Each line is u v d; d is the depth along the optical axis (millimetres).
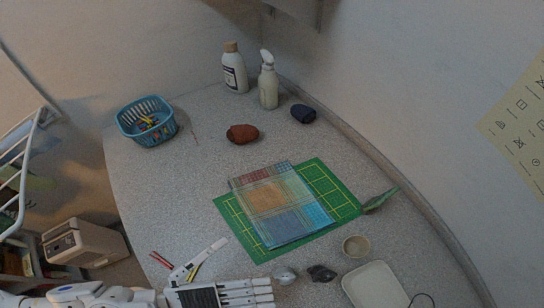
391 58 342
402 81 364
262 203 541
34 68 334
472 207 373
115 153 651
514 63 140
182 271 322
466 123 295
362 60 410
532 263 235
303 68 619
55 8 204
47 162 671
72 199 956
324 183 575
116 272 1283
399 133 473
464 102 272
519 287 269
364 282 452
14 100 368
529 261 243
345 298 441
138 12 372
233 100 740
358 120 578
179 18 457
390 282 444
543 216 204
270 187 563
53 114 508
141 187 587
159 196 573
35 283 762
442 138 368
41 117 438
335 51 455
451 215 445
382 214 533
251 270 481
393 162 555
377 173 588
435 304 408
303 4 340
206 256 343
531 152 196
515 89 167
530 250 241
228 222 534
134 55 516
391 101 430
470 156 326
